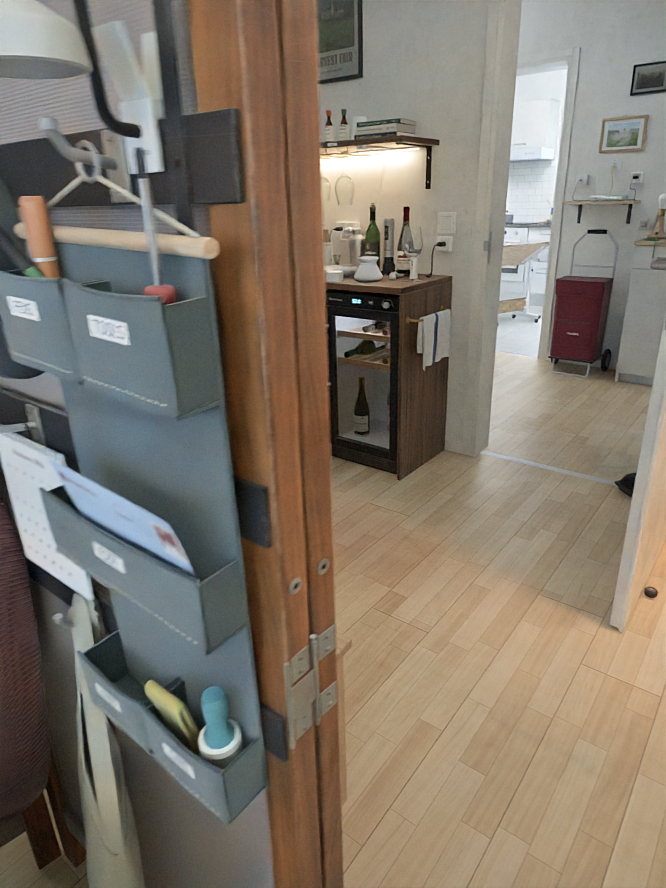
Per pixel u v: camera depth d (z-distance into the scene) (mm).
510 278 6890
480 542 2238
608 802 1273
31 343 452
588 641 1731
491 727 1459
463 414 2948
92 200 439
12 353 482
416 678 1613
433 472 2815
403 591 1970
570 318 4120
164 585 437
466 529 2327
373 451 2793
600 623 1802
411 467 2803
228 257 378
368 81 2712
